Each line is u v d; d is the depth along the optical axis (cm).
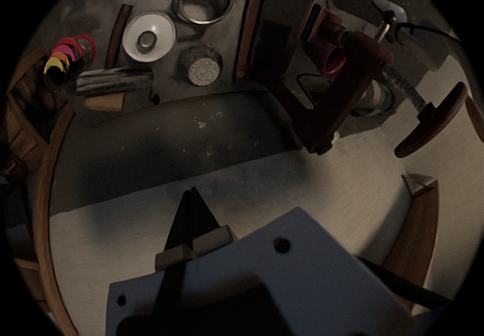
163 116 34.4
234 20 22.4
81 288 9.3
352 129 49.2
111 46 13.9
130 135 29.7
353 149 42.5
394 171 43.8
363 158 41.6
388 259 22.2
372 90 28.8
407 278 10.9
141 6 11.6
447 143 20.2
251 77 37.5
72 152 23.0
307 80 47.5
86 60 11.5
